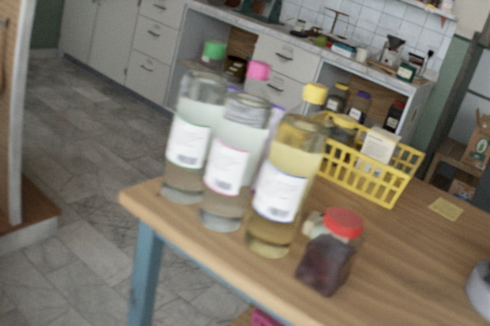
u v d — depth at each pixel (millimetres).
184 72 3077
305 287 643
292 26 3020
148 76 3050
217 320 1533
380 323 617
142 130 2794
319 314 596
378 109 2943
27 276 1356
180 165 706
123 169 2272
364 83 2952
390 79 2246
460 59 2652
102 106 2929
